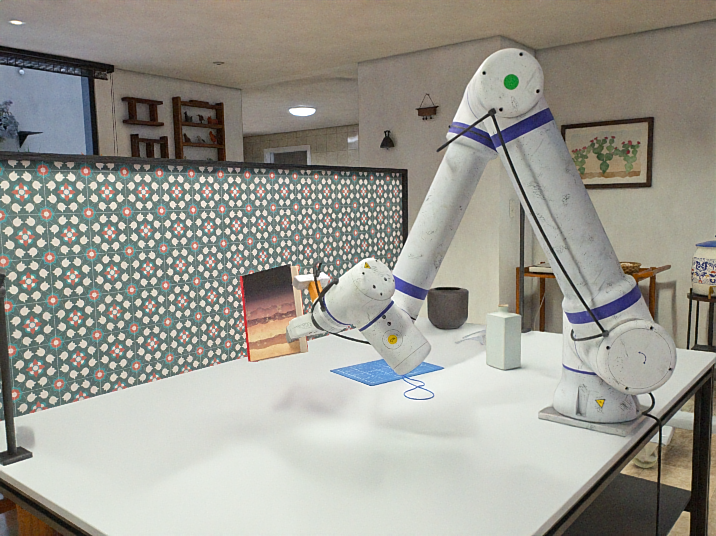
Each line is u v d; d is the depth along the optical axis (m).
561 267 1.255
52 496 1.190
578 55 4.479
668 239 4.238
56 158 1.666
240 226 2.179
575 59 4.494
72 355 1.749
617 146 4.367
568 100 4.553
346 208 2.603
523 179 1.298
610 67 4.355
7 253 1.604
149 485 1.227
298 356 2.222
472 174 1.442
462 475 1.243
